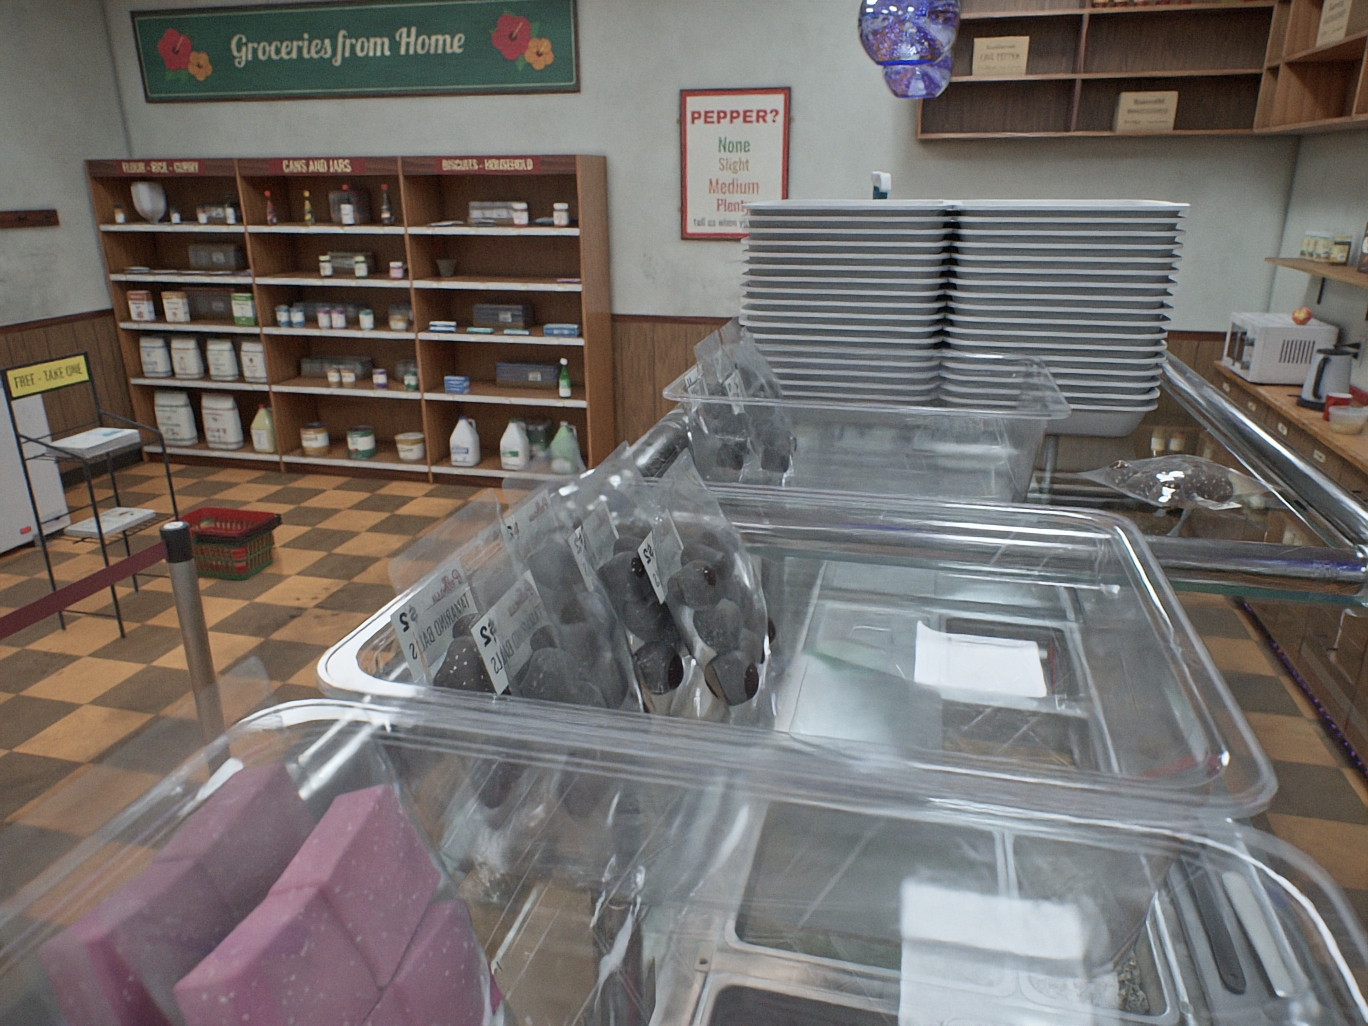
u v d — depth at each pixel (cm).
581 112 542.7
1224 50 460.4
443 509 549.6
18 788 300.1
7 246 541.4
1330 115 417.2
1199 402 115.3
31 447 490.2
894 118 505.2
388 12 549.3
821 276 103.1
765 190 531.2
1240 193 478.6
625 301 572.1
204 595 438.1
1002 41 463.7
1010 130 493.2
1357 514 73.7
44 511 500.3
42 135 557.4
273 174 552.4
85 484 597.8
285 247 601.9
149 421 640.3
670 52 521.2
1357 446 318.6
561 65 535.9
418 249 556.4
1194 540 68.1
